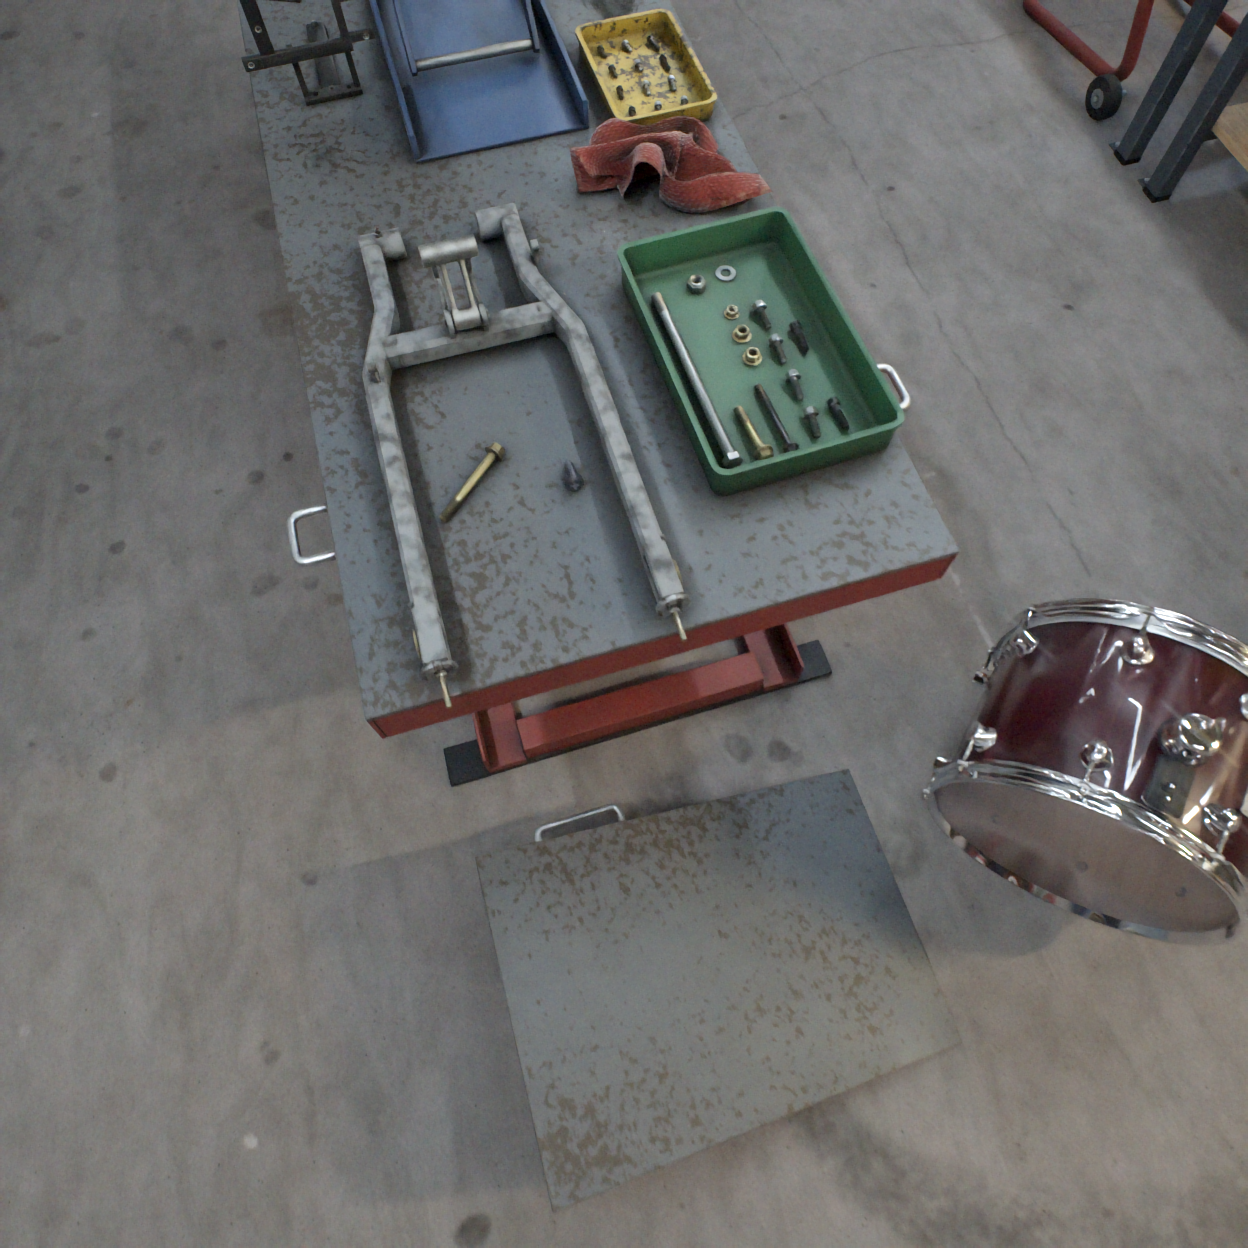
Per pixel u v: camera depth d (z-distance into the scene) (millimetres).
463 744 1350
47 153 1947
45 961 1229
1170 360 1684
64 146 1957
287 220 1082
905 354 1693
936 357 1689
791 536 888
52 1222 1095
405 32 1148
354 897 1265
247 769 1346
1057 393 1651
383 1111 1150
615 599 858
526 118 1153
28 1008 1203
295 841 1300
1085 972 1219
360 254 1057
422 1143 1134
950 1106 1150
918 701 1390
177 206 1872
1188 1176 1114
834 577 868
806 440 935
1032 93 2023
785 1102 1071
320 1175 1119
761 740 1364
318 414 955
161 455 1597
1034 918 1250
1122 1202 1102
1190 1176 1114
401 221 1081
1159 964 1223
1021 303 1747
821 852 1254
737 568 872
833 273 1784
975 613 1456
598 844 1160
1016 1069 1168
